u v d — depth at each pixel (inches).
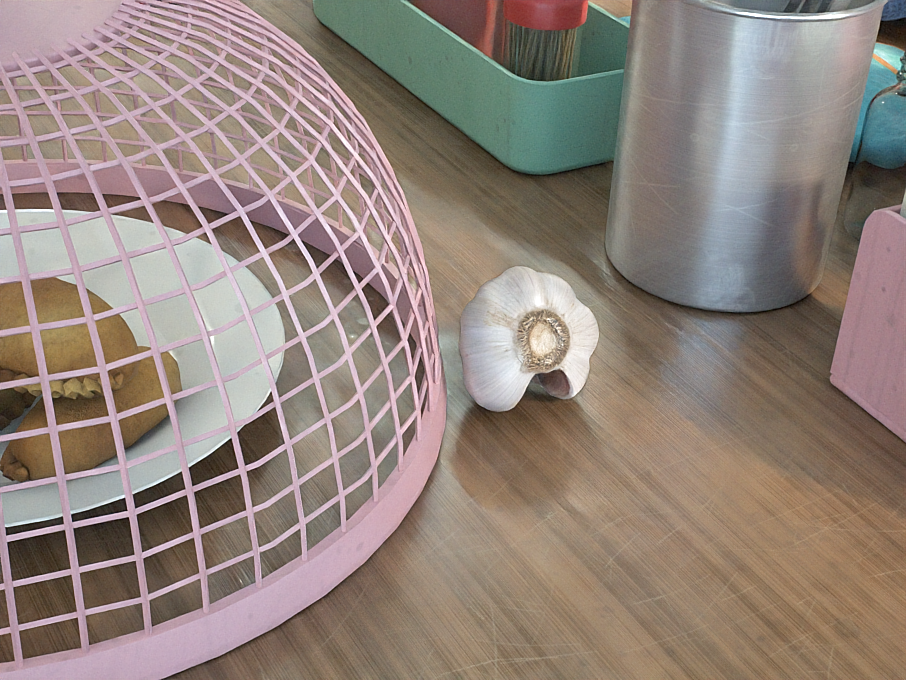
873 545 20.25
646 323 24.93
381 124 31.27
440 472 21.10
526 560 19.58
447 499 20.59
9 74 17.19
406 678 17.63
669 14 23.17
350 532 18.91
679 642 18.42
